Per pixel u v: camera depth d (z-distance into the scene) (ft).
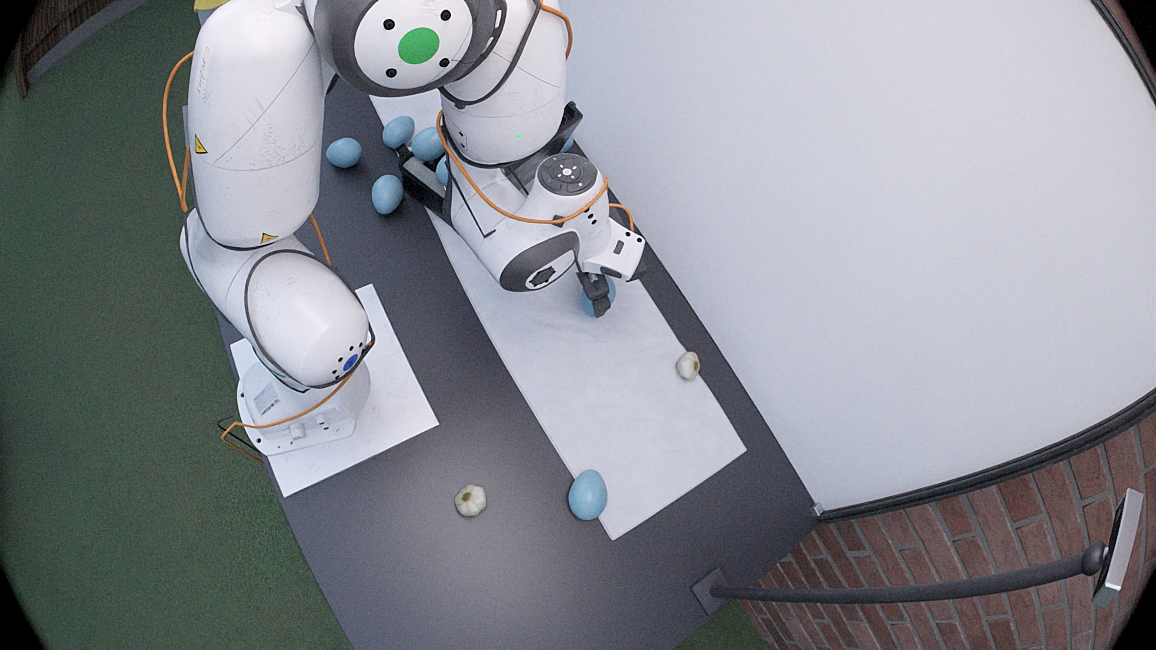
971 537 2.278
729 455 2.928
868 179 1.886
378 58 0.807
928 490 2.060
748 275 2.742
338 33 0.755
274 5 0.840
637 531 2.627
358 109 3.357
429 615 2.209
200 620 3.681
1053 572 0.775
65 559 3.223
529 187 3.389
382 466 2.462
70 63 5.799
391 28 0.765
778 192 2.336
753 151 2.360
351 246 2.915
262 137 0.972
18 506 3.074
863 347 2.235
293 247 1.509
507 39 1.110
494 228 2.011
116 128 5.585
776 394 2.903
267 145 0.996
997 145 1.337
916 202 1.732
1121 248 0.988
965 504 2.284
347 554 2.234
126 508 3.870
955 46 1.307
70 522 3.472
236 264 1.393
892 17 1.464
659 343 3.128
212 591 3.866
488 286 3.018
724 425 3.002
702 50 2.334
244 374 2.426
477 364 2.810
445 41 0.838
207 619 3.715
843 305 2.256
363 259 2.901
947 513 2.412
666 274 3.357
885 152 1.765
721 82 2.332
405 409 2.584
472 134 1.371
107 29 6.348
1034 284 1.385
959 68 1.337
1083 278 1.181
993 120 1.310
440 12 0.788
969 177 1.489
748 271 2.730
